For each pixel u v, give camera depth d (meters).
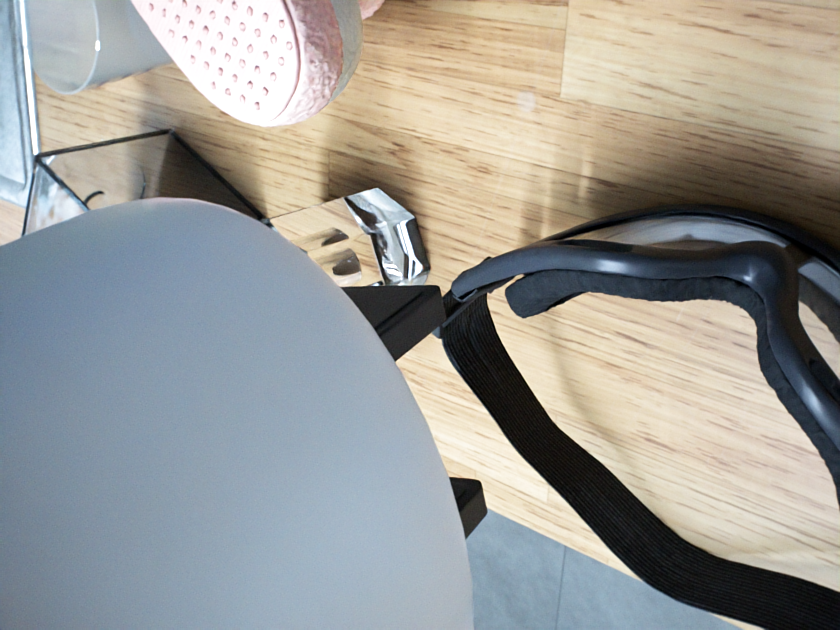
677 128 0.357
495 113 0.404
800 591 0.356
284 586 0.078
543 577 1.718
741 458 0.376
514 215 0.411
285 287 0.091
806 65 0.324
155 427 0.075
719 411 0.377
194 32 0.354
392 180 0.447
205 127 0.517
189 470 0.075
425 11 0.412
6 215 0.669
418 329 0.121
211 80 0.355
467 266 0.434
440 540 0.096
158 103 0.536
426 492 0.095
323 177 0.474
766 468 0.371
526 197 0.405
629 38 0.359
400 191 0.446
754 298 0.296
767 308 0.285
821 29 0.318
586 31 0.369
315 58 0.331
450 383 0.458
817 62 0.321
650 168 0.368
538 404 0.408
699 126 0.352
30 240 0.088
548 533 0.445
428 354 0.462
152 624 0.068
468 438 0.460
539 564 1.716
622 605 1.627
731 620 0.397
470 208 0.424
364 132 0.450
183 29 0.357
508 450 0.447
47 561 0.064
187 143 0.530
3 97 0.627
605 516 0.397
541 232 0.405
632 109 0.366
